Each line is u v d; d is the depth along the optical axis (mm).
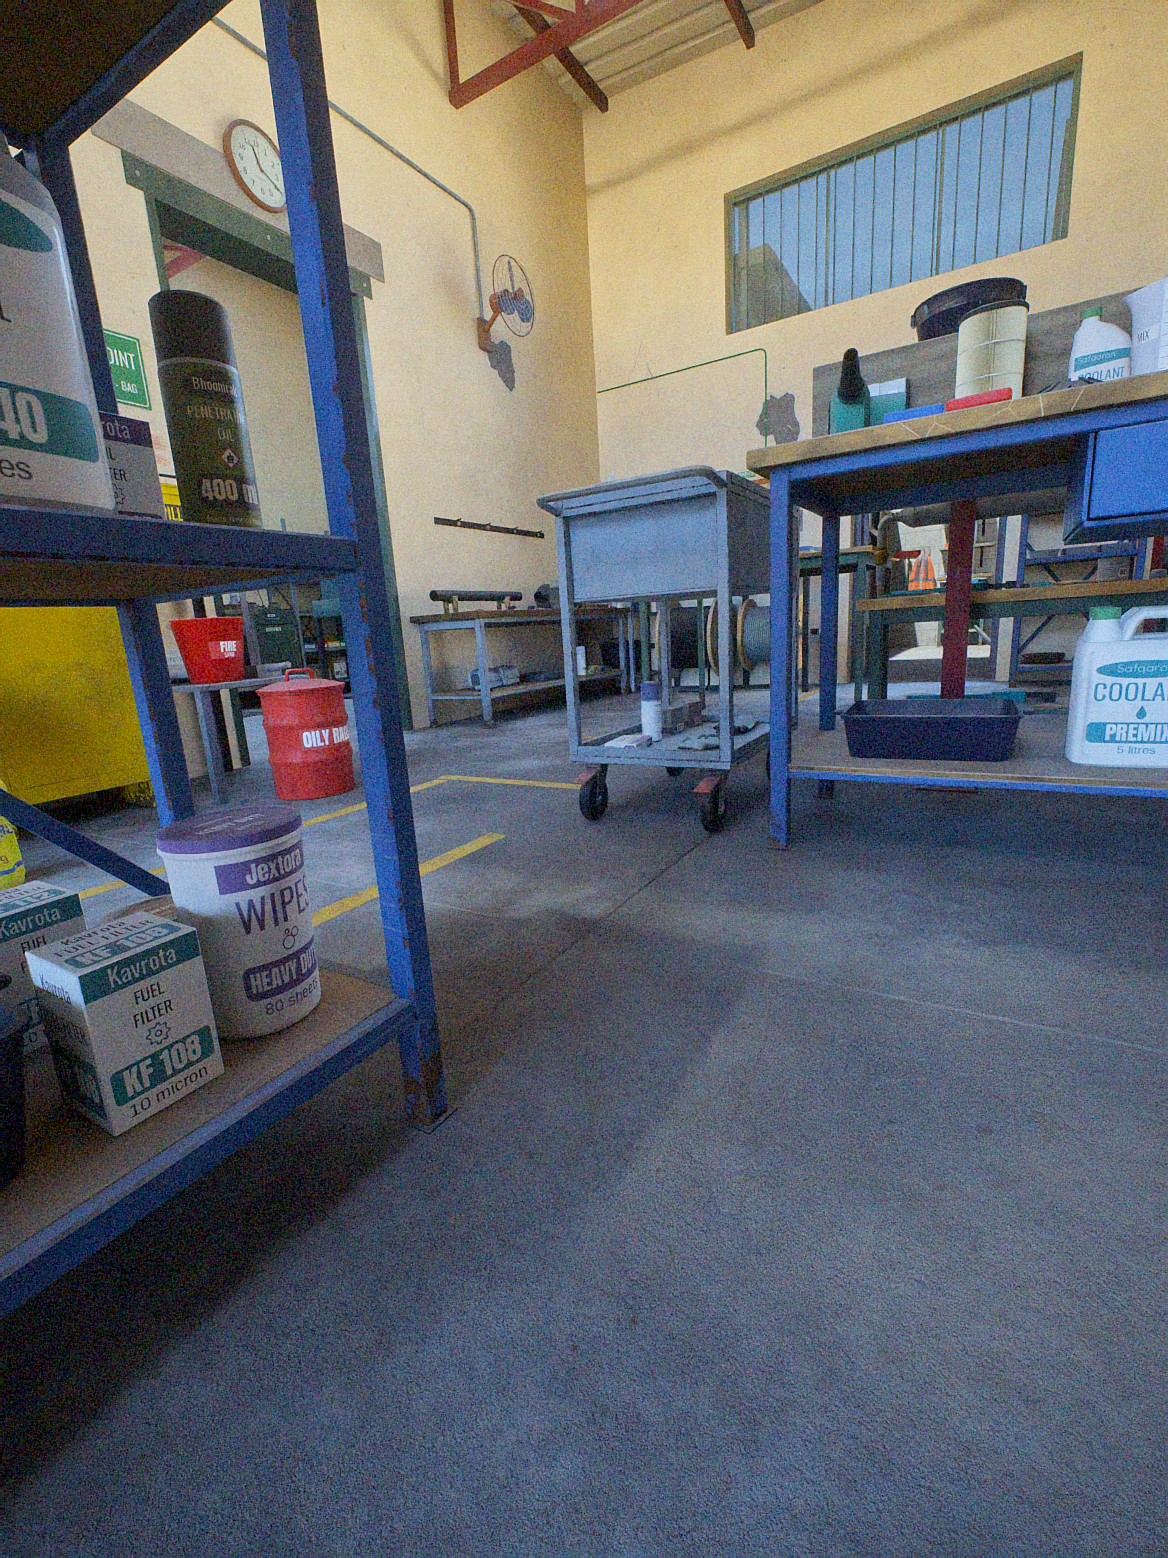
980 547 8624
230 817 699
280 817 685
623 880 1463
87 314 782
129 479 717
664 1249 595
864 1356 499
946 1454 439
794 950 1109
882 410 1485
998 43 3965
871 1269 565
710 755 1696
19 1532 430
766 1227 610
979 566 8715
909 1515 410
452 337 4205
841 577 5017
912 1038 863
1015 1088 763
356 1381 505
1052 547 4346
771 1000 970
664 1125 742
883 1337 512
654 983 1036
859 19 4265
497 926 1275
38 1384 518
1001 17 3935
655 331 5315
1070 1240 579
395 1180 691
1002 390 1181
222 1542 419
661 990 1015
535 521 5060
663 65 4821
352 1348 529
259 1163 726
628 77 4923
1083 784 1269
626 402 5556
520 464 4863
